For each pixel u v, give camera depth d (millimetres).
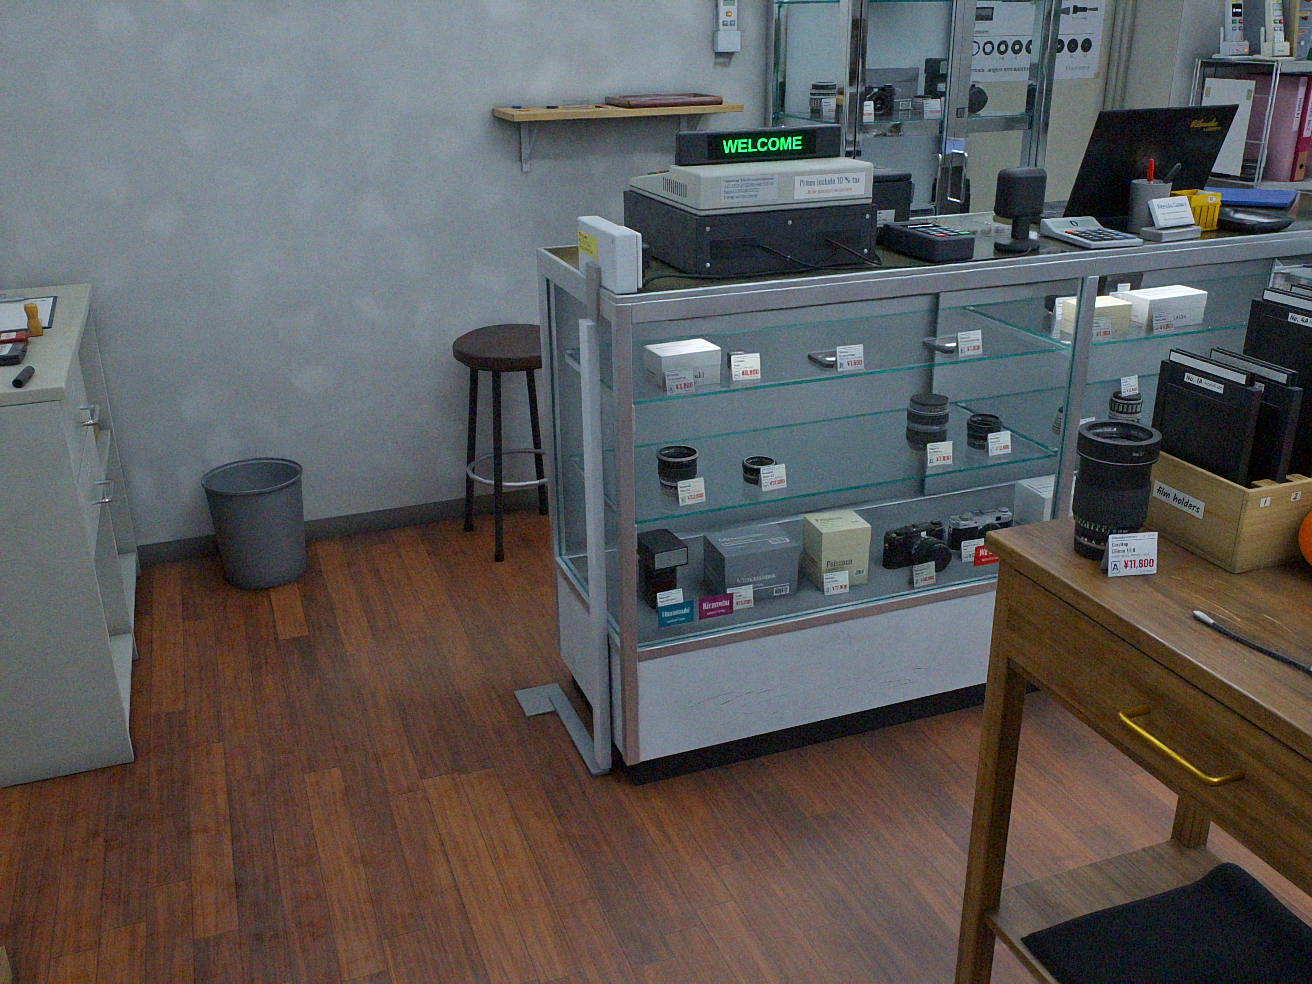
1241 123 3566
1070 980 1328
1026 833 2070
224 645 2724
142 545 3100
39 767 2241
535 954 1819
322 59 2852
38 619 2145
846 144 2917
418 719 2428
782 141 2020
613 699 2183
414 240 3076
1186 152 2311
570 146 3134
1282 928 1382
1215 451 1211
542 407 3361
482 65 2985
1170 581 1174
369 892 1952
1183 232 2202
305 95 2866
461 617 2835
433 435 3277
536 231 3180
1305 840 951
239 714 2455
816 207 1976
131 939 1860
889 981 1760
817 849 2038
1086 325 2169
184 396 3009
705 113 3056
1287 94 3543
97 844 2075
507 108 3010
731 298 1899
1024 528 1298
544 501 3387
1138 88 3856
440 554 3167
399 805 2166
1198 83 3764
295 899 1939
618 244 1812
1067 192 4045
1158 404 1271
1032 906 1448
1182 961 1354
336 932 1868
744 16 3177
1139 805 2138
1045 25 2997
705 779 2227
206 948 1840
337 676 2590
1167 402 1261
